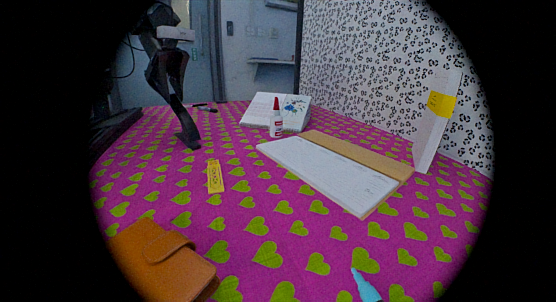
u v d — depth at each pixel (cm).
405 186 31.4
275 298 14.7
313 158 38.3
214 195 27.0
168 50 37.7
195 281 13.4
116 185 27.1
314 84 99.7
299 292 15.2
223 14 134.6
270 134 50.8
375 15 56.9
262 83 173.1
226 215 23.5
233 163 36.4
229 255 18.3
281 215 24.0
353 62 71.1
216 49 86.2
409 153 45.4
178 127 56.5
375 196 27.2
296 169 33.7
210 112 76.7
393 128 59.7
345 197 26.8
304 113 58.9
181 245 16.0
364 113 70.6
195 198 26.1
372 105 66.4
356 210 24.3
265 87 175.9
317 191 29.2
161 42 39.8
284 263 17.8
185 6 229.1
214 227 21.5
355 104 74.2
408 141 54.1
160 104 157.5
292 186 30.1
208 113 74.9
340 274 16.9
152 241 15.8
